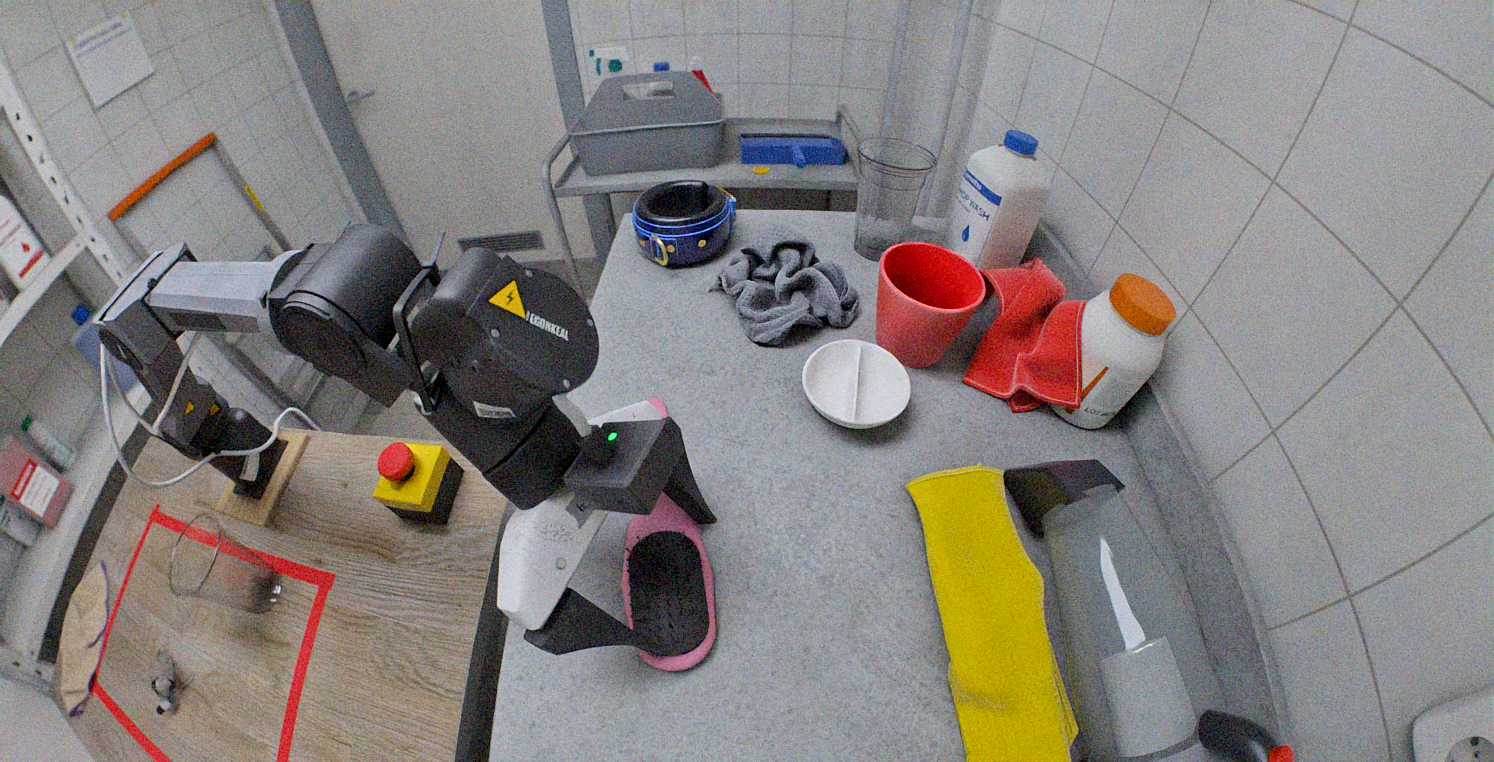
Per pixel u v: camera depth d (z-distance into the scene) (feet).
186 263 0.511
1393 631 0.300
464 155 4.452
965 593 0.903
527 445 0.698
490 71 3.736
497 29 3.402
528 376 0.539
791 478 1.238
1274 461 0.746
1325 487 0.575
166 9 1.218
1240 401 0.877
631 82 2.964
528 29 3.458
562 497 0.751
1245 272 0.836
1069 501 0.908
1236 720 0.411
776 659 0.934
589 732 0.809
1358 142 0.402
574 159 3.339
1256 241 0.782
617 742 0.800
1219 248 0.921
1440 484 0.263
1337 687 0.396
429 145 4.277
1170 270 1.139
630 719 0.836
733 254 1.898
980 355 1.457
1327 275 0.569
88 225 0.946
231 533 1.181
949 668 0.853
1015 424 1.345
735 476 1.241
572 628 0.696
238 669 0.856
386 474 1.163
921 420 1.359
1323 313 0.593
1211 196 0.918
